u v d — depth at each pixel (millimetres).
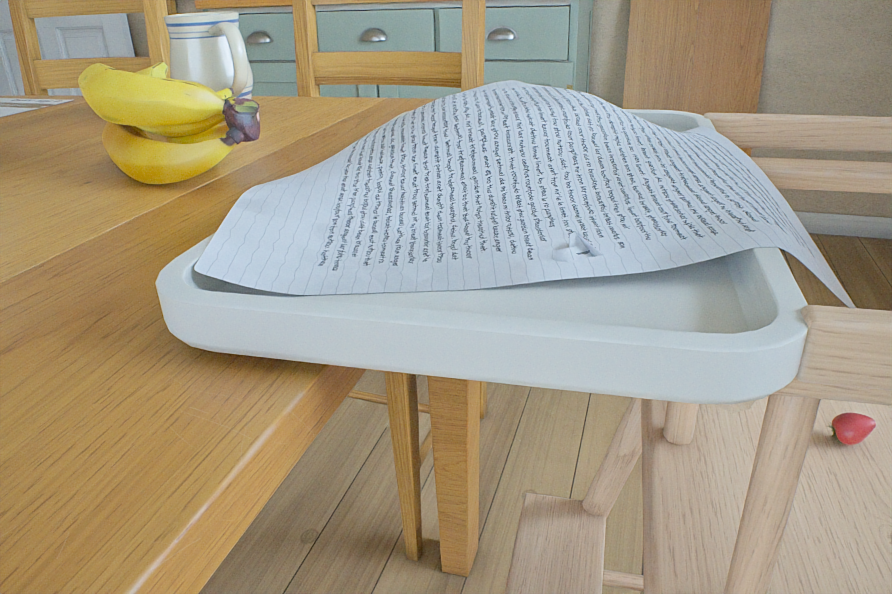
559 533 759
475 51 1140
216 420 251
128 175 564
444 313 256
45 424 252
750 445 486
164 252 412
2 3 2901
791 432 292
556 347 240
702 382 232
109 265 396
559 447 1386
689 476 459
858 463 463
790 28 2185
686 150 428
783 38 2204
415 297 311
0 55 3032
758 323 273
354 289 320
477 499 1089
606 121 433
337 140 679
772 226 330
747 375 229
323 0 1232
